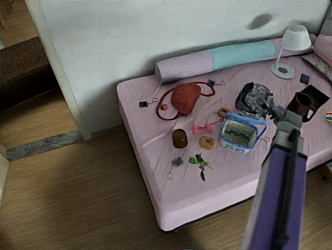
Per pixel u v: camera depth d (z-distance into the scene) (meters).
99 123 1.869
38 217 1.530
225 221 1.516
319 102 1.434
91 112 1.749
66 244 1.421
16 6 3.923
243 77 1.602
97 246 1.419
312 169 1.520
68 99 1.565
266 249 0.387
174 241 1.441
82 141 1.948
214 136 1.279
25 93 2.109
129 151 1.883
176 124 1.336
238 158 1.188
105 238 1.452
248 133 1.219
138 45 1.458
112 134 1.993
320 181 1.677
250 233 0.432
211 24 1.519
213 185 1.095
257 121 1.042
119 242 1.437
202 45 1.632
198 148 1.229
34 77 2.261
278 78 1.602
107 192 1.659
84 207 1.585
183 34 1.509
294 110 1.243
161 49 1.542
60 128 2.040
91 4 1.163
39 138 1.970
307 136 1.271
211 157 1.193
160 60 1.609
